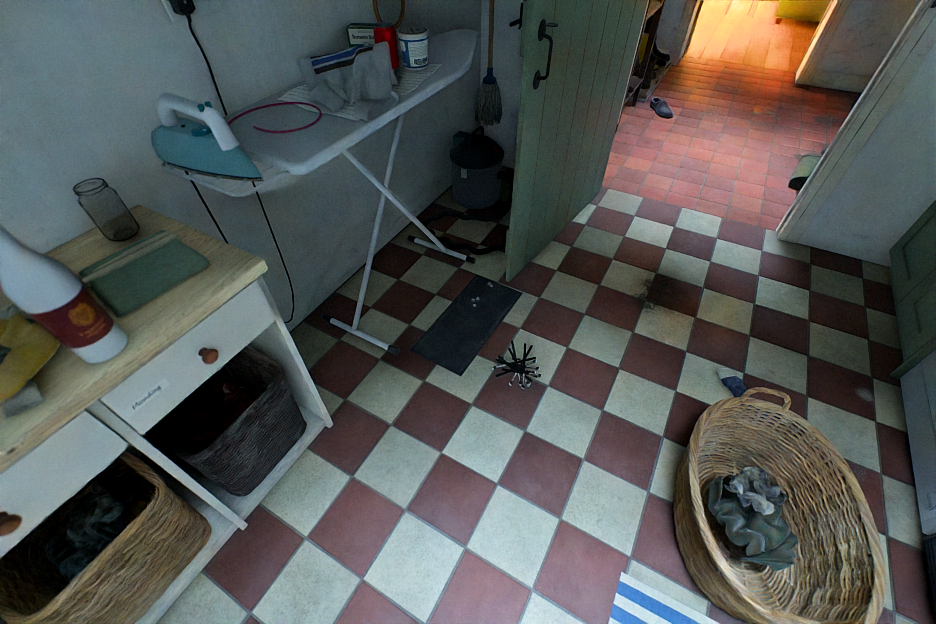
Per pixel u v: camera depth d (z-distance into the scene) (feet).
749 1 18.085
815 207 6.436
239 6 3.743
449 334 5.692
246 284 2.996
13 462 2.133
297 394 4.549
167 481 4.219
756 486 3.638
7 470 2.133
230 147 2.909
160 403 2.752
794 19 15.394
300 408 4.758
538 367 5.272
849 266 6.514
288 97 3.923
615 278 6.411
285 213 5.000
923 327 4.953
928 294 5.098
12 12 2.607
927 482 4.080
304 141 3.313
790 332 5.641
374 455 4.570
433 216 7.428
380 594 3.707
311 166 3.145
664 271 6.500
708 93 11.261
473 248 6.799
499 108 7.684
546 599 3.667
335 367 5.370
